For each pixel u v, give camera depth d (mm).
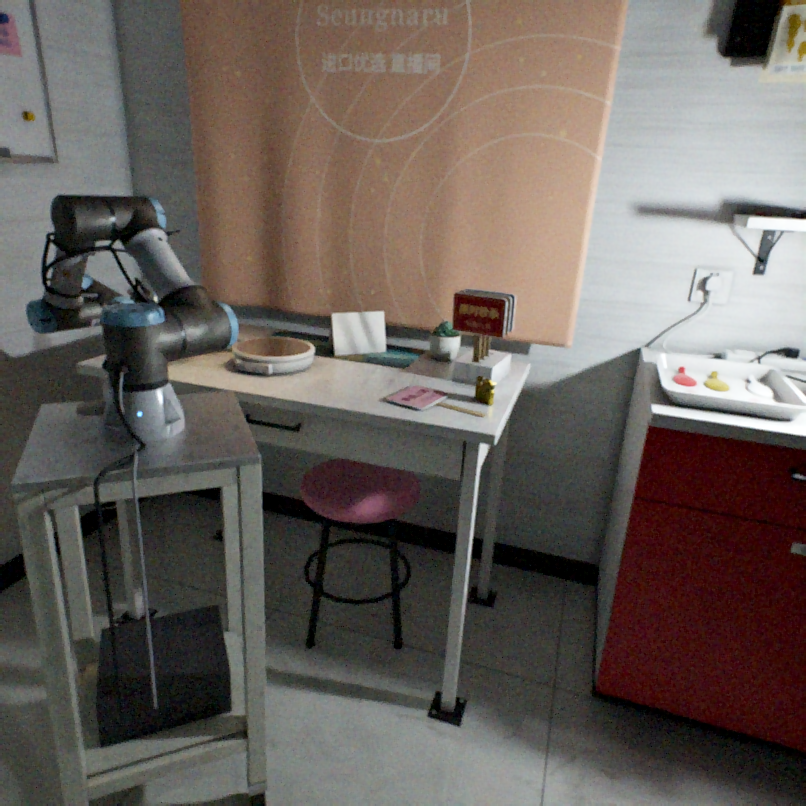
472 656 1668
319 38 1660
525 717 1492
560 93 1526
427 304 1795
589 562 1974
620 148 1587
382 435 1301
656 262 1643
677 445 1238
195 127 1848
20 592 1821
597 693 1559
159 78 1909
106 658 1173
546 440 1890
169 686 1121
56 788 1272
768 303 1595
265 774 1201
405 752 1384
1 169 1622
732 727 1395
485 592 1880
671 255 1627
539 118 1557
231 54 1748
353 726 1439
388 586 1929
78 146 1834
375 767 1346
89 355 1990
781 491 1206
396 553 1609
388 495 1553
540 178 1599
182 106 1915
